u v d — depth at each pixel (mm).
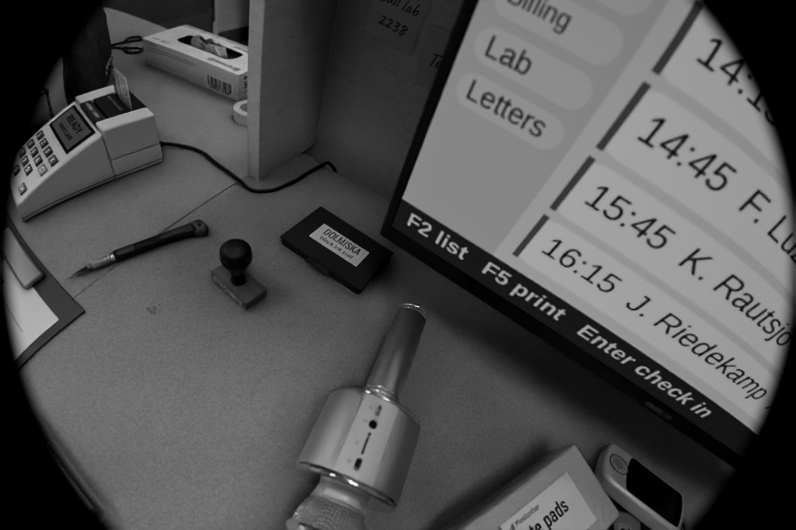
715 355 201
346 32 434
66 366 260
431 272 458
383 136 509
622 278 208
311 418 303
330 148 563
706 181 155
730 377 203
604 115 164
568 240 213
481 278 266
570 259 219
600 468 325
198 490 241
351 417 240
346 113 511
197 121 520
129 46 619
